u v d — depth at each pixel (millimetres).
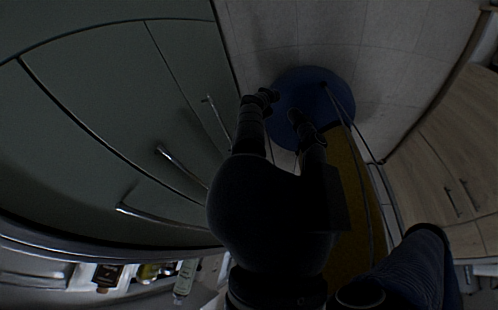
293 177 60
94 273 102
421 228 152
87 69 78
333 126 512
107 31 82
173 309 445
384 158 824
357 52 367
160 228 211
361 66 406
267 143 1030
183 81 263
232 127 566
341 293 57
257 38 432
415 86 349
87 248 72
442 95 278
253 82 621
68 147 73
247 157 64
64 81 55
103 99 110
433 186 340
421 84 325
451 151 250
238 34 426
